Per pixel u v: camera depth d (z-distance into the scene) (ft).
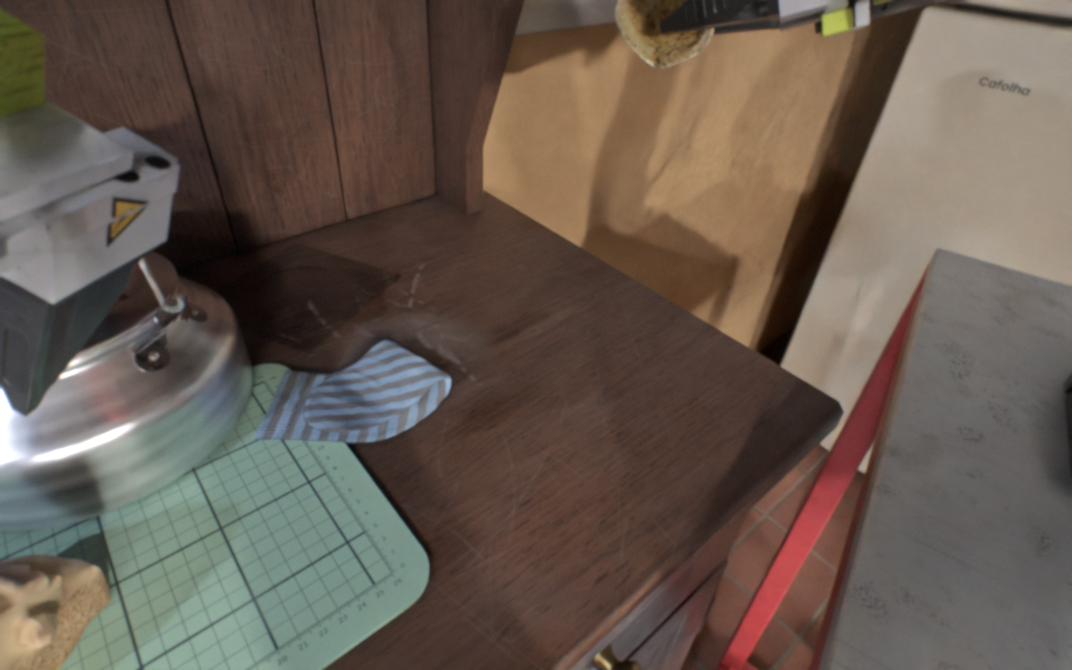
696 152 3.401
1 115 0.476
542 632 0.944
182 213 1.656
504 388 1.389
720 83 3.224
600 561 1.047
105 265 0.569
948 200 3.651
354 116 1.846
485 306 1.650
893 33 4.343
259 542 1.035
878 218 4.006
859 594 0.896
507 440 1.262
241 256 1.804
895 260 4.017
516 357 1.481
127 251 0.589
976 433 1.178
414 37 1.848
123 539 1.028
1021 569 0.941
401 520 1.082
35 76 0.485
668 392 1.403
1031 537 0.990
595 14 2.417
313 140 1.798
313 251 1.845
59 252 0.502
